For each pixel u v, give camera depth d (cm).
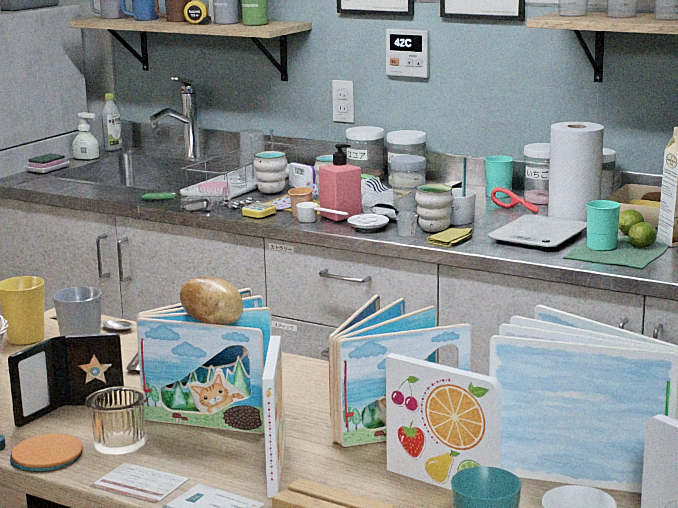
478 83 325.9
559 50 311.9
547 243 272.5
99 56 391.3
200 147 378.4
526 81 318.7
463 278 276.0
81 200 329.0
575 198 290.0
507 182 318.2
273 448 143.4
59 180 348.6
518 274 267.3
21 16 361.0
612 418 143.0
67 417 168.5
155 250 321.6
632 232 271.6
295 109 358.0
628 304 257.2
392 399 148.1
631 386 141.1
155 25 348.7
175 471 152.3
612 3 301.8
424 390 144.8
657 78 300.9
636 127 306.8
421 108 336.6
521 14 312.8
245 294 173.7
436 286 280.2
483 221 297.8
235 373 167.6
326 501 137.2
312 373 181.8
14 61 361.0
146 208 317.8
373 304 168.3
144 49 380.7
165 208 316.0
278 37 354.6
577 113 313.9
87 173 368.2
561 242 274.0
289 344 306.8
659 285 251.3
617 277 255.6
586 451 145.2
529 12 313.4
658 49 298.9
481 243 279.8
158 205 319.1
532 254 270.9
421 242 281.6
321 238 291.8
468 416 142.0
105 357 170.4
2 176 362.9
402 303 168.0
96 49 391.2
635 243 271.5
